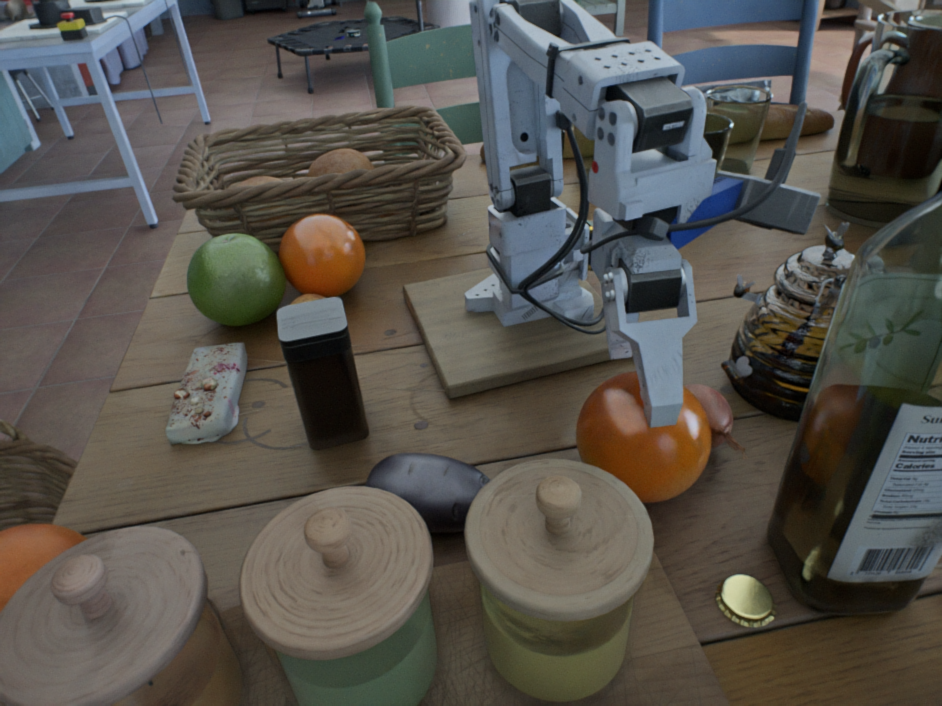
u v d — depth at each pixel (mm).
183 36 3534
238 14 6986
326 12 6748
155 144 3564
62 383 1832
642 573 260
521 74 456
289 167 857
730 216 341
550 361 519
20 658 244
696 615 352
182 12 7337
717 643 339
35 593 267
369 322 605
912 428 265
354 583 263
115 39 2503
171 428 478
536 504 290
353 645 243
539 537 276
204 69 5031
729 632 344
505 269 508
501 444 466
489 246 523
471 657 324
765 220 347
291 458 467
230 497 440
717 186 358
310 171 800
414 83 1140
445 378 509
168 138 3640
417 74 1135
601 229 374
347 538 260
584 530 277
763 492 418
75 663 242
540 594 254
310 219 606
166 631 250
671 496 385
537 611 251
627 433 371
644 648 322
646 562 263
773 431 461
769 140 934
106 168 3288
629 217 328
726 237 702
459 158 704
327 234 596
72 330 2056
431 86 4234
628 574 259
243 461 467
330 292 617
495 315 578
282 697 313
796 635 340
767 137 926
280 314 441
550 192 482
